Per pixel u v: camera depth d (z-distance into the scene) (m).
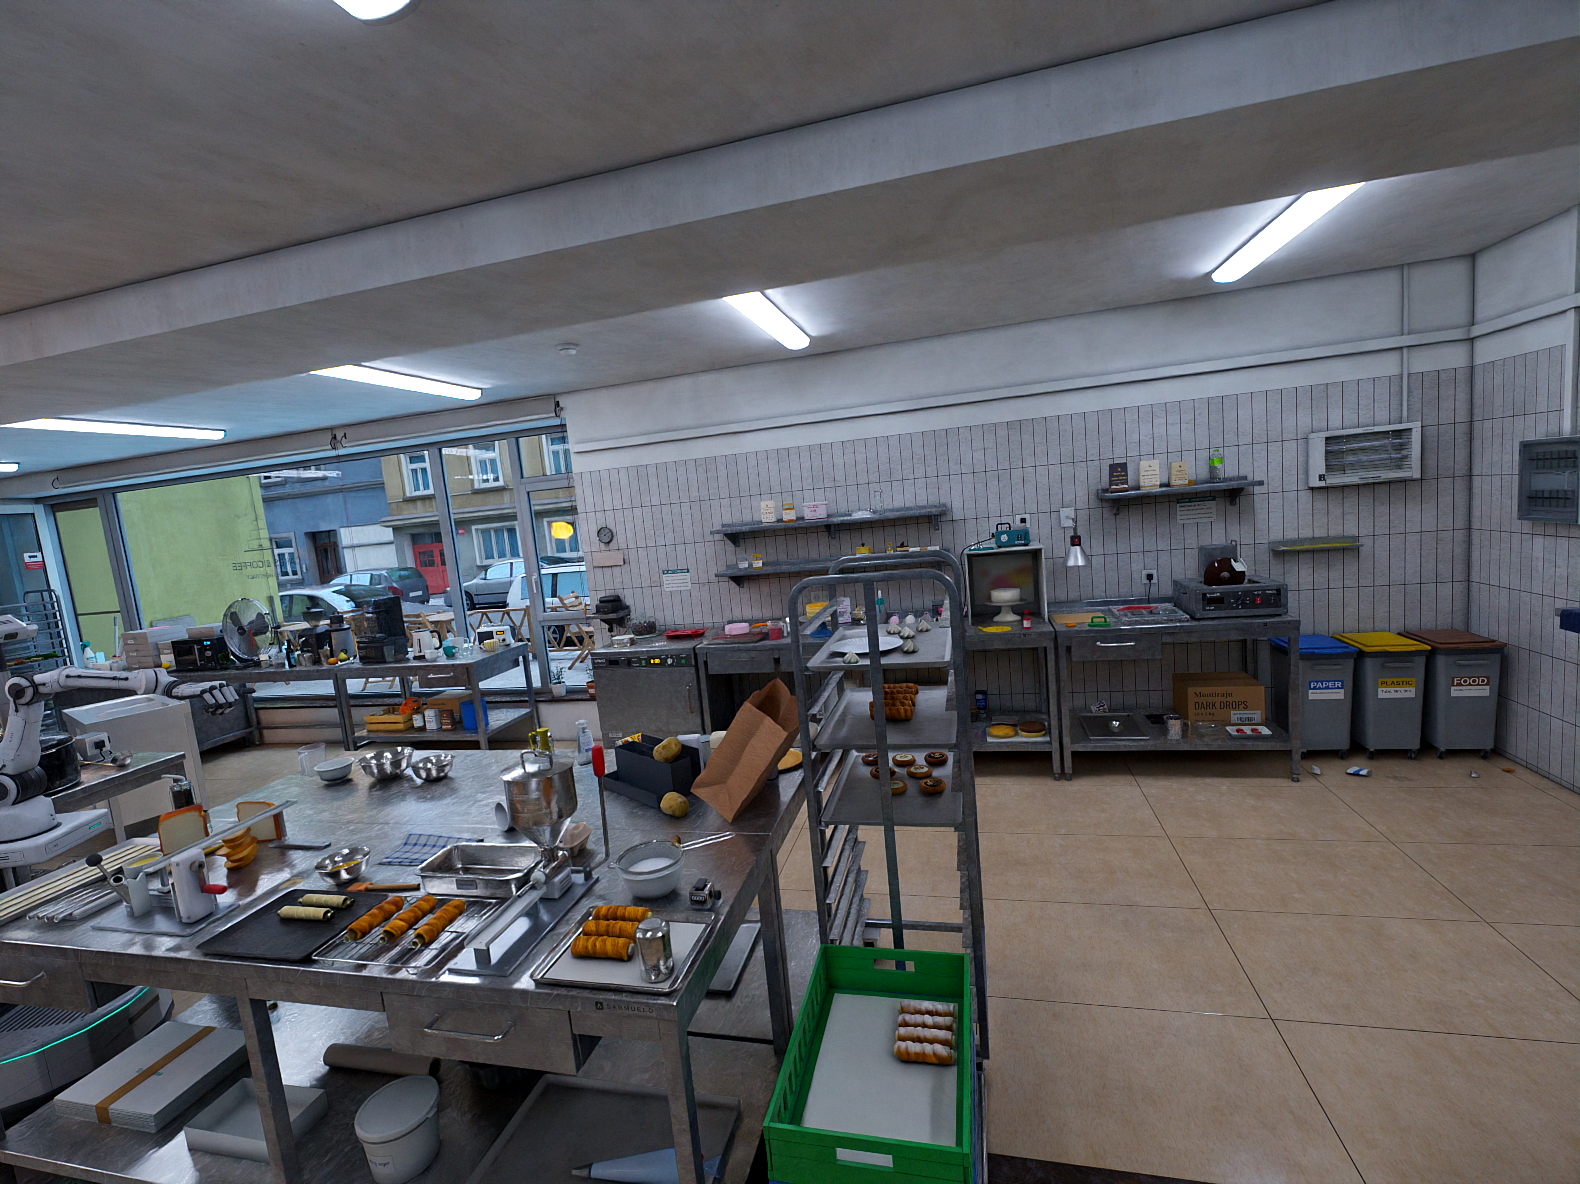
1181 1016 2.346
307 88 1.560
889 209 2.077
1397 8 1.578
